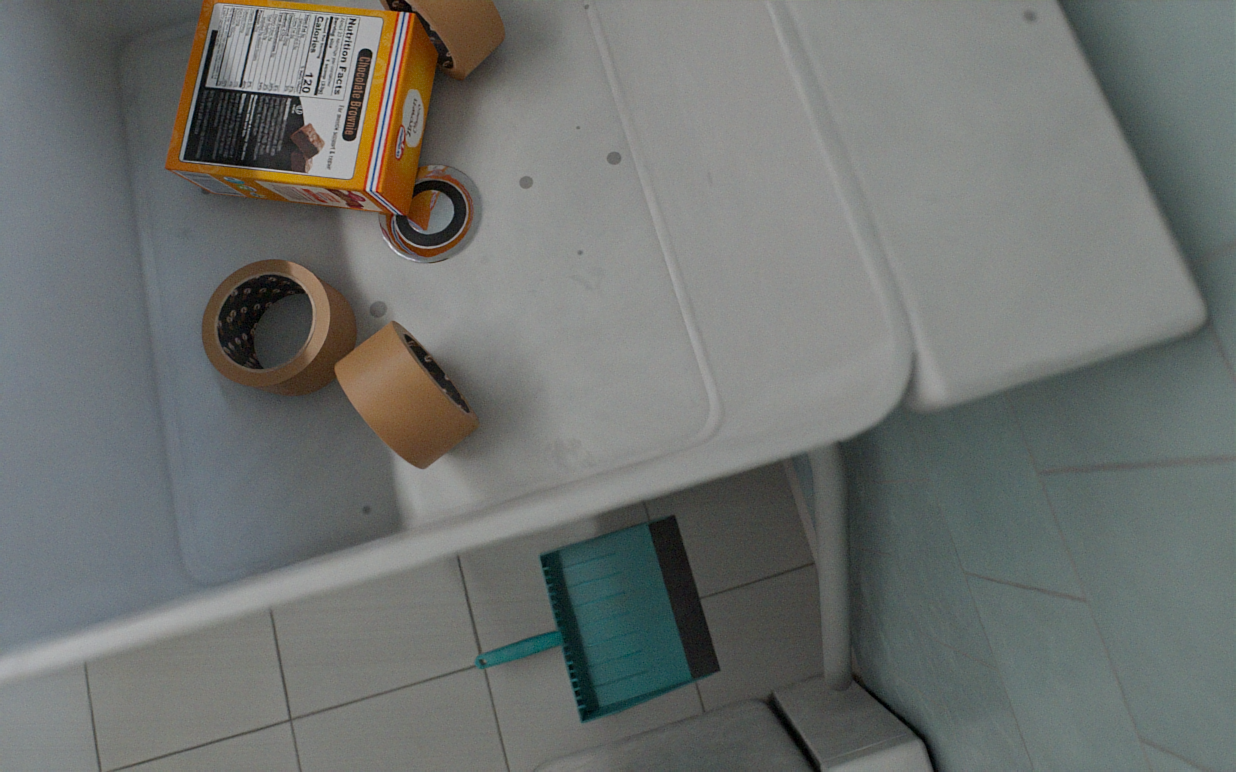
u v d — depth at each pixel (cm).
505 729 99.4
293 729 99.5
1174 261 23.7
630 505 106.1
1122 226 24.0
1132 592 33.1
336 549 51.2
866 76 25.2
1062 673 41.5
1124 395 30.1
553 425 53.6
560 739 99.1
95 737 99.2
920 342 23.2
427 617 102.6
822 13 25.8
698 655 101.1
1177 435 27.7
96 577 43.0
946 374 22.9
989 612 49.2
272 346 54.9
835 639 81.0
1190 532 28.4
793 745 80.4
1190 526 28.3
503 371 54.5
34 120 48.3
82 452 44.8
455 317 55.4
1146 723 34.6
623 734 99.3
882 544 68.7
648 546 104.4
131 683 100.6
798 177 27.5
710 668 100.9
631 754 90.8
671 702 100.2
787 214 29.7
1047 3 25.9
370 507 52.3
